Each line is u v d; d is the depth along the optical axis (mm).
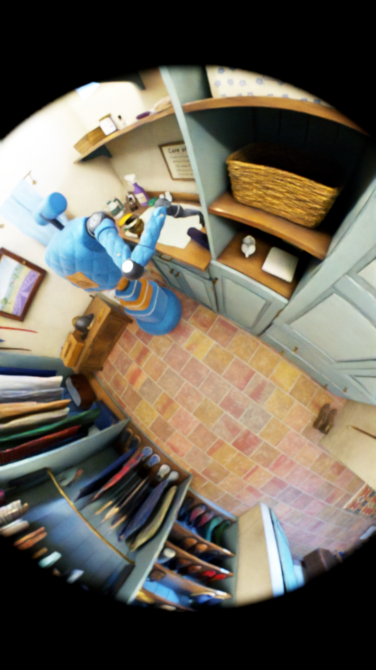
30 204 429
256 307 810
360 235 149
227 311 1241
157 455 1344
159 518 664
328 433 969
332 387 890
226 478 1179
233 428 1285
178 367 1548
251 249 600
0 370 688
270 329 936
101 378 1805
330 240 275
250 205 354
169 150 494
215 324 1528
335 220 275
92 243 552
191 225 778
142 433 1469
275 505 943
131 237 908
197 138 192
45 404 907
